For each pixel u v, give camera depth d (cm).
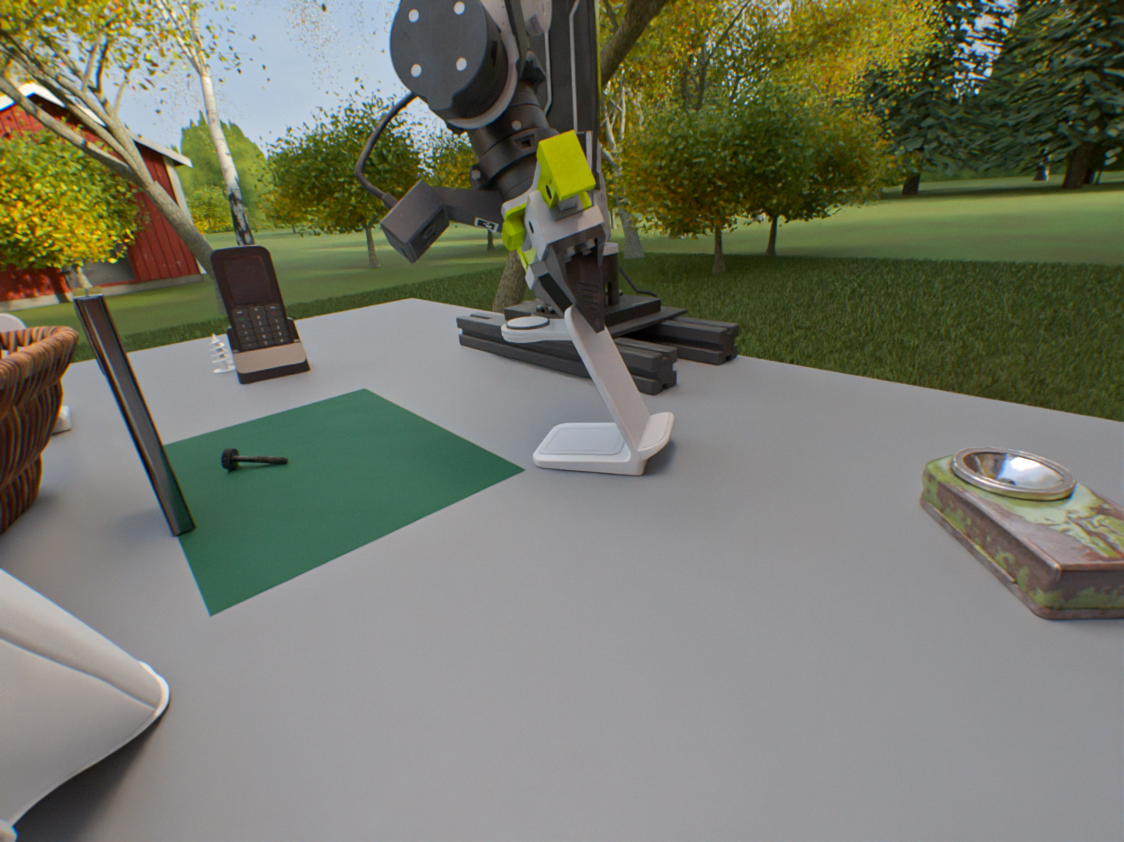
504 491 37.6
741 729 20.2
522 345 66.7
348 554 32.0
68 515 38.6
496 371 63.7
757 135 606.2
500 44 31.1
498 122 35.8
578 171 29.8
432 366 67.4
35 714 16.3
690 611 25.9
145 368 76.1
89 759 18.3
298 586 29.6
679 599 26.7
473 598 27.8
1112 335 342.1
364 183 37.4
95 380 71.9
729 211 608.0
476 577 29.3
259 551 32.8
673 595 27.0
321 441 47.8
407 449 45.1
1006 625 23.8
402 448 45.3
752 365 59.4
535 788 18.7
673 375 54.2
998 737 19.2
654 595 27.1
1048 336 339.8
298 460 44.5
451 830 17.6
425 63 30.6
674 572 28.6
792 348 361.9
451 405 54.1
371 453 44.8
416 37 30.5
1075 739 19.0
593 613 26.2
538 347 64.5
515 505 35.8
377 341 81.9
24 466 38.0
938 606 25.1
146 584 30.6
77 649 19.0
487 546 31.8
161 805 19.0
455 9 29.7
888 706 20.6
